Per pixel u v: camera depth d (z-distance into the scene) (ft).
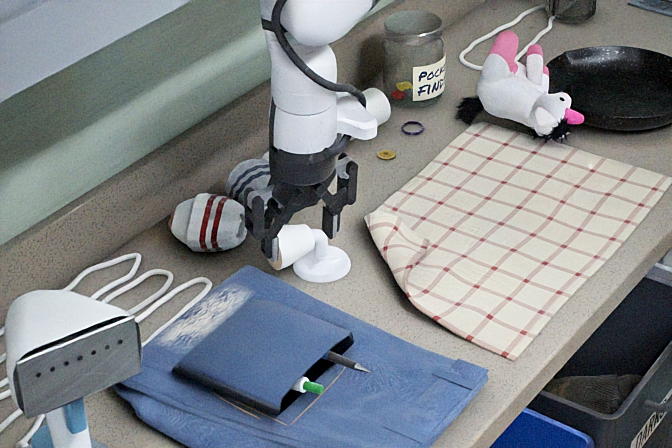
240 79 6.069
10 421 4.754
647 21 7.331
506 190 5.944
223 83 5.977
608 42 7.131
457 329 5.117
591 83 6.699
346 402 4.696
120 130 5.517
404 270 5.315
